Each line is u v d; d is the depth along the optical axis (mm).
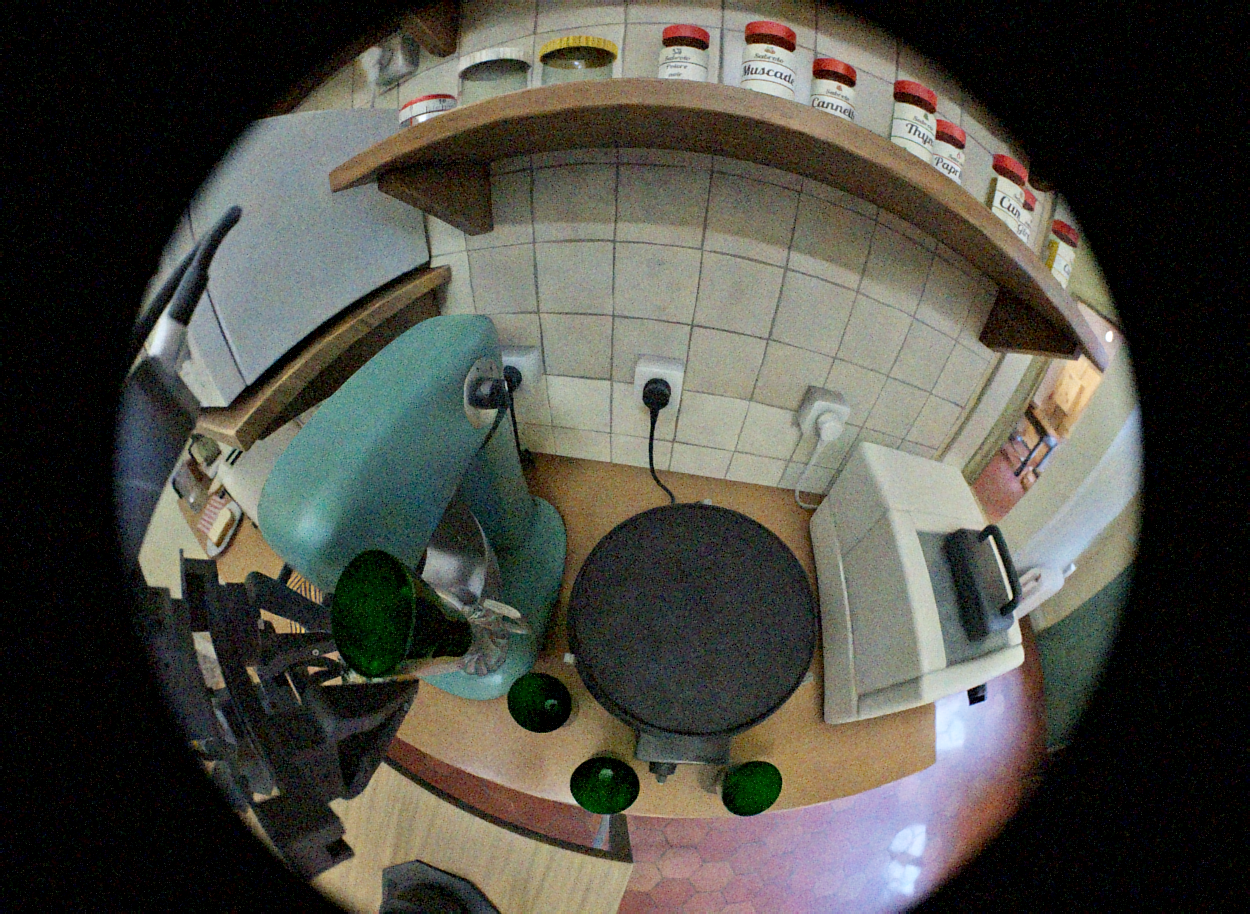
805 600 380
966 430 399
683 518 464
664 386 441
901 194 126
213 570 60
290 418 212
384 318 289
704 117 112
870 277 298
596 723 342
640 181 280
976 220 82
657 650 342
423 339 257
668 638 352
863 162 102
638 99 101
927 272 256
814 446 527
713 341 430
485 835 229
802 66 112
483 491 373
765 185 255
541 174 279
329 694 62
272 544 127
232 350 117
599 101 103
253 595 71
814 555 495
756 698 299
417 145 115
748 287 361
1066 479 393
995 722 629
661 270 367
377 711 75
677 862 592
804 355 413
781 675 315
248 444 144
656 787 282
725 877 518
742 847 614
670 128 149
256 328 137
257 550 414
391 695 92
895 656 234
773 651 337
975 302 246
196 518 405
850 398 442
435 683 327
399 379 210
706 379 477
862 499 376
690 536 445
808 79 125
